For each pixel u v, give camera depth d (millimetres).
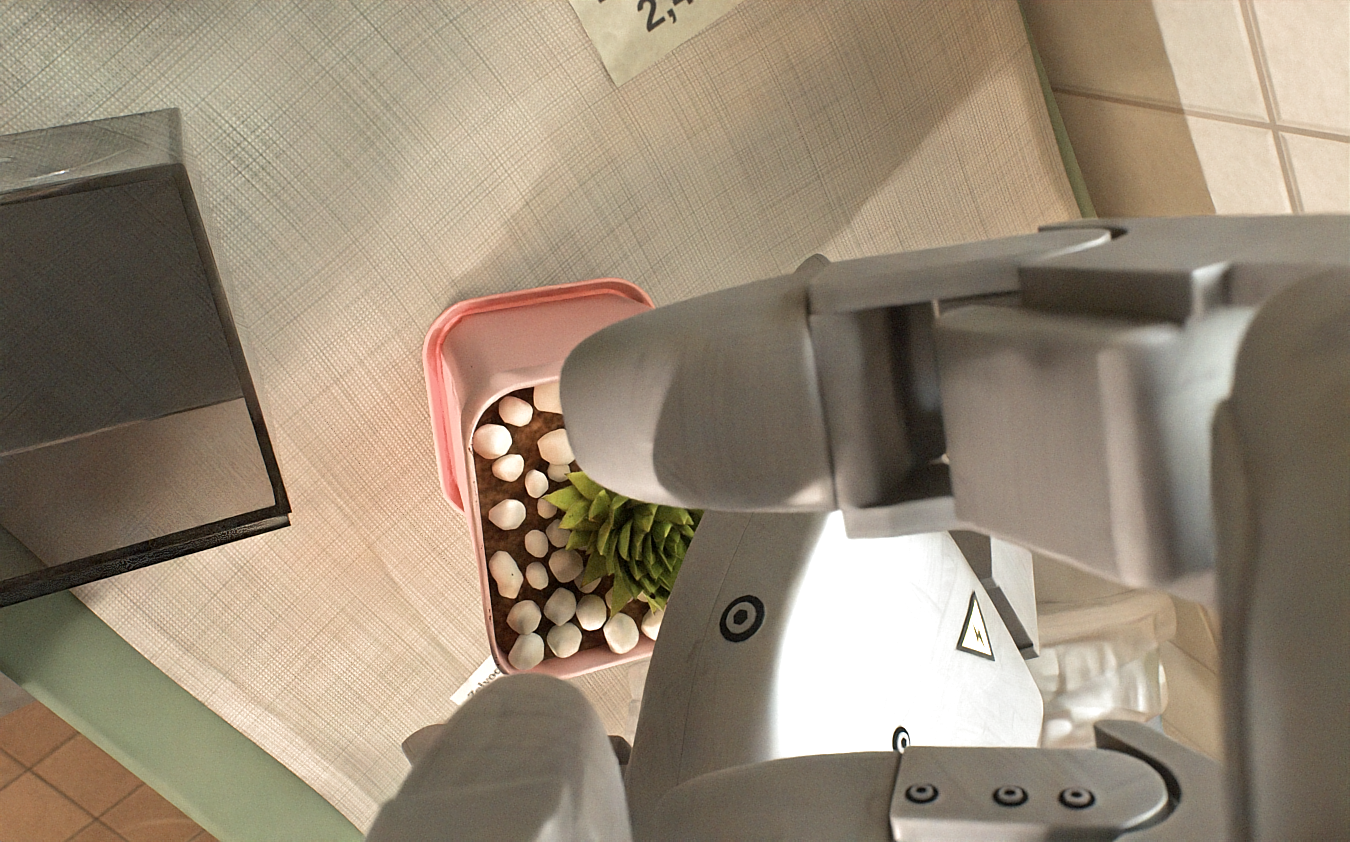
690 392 115
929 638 197
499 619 280
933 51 354
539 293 331
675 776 178
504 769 90
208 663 337
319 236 306
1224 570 52
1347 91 357
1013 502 96
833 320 109
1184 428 84
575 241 334
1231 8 375
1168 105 432
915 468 122
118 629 323
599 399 121
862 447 112
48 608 317
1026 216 390
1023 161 381
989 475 98
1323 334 56
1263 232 91
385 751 370
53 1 266
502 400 263
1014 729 214
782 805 130
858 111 352
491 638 272
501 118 313
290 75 290
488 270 327
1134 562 86
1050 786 122
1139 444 83
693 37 325
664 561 267
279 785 363
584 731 100
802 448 111
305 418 322
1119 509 85
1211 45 393
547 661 288
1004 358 92
